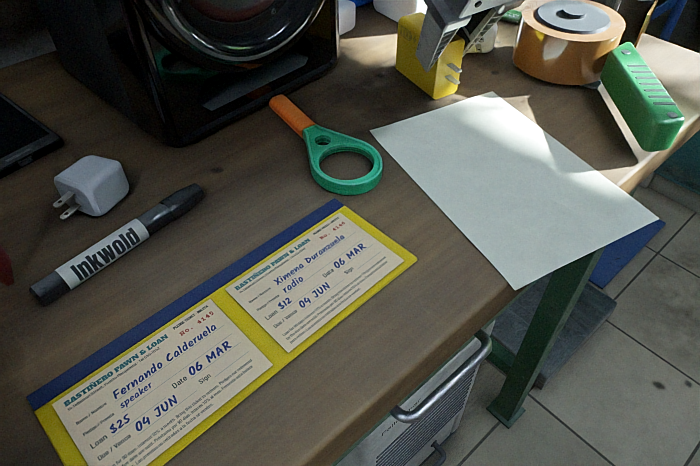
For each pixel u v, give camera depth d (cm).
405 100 53.7
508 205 43.0
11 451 29.4
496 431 119.1
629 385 126.9
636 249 156.0
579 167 46.3
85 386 31.7
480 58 59.7
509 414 117.9
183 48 40.5
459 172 45.8
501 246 39.9
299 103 53.3
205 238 40.5
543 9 55.4
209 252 39.5
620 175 45.8
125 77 44.4
